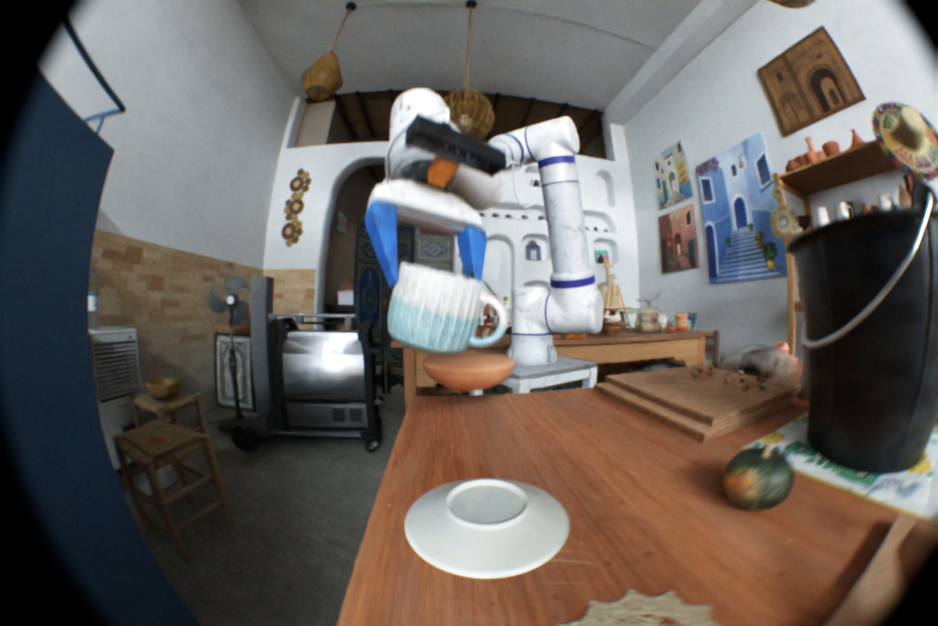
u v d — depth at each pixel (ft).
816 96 3.149
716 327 7.748
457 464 1.051
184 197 5.091
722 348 7.448
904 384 0.283
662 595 0.355
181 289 5.321
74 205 0.456
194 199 5.521
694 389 1.566
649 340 6.036
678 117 8.530
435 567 0.514
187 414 5.120
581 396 1.947
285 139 9.960
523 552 0.545
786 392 1.184
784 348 2.115
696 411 1.203
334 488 4.094
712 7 4.516
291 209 9.959
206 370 6.244
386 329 10.369
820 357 0.689
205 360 6.247
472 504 0.709
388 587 0.430
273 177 9.777
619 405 1.697
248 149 7.688
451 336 0.919
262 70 7.007
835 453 0.520
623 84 10.105
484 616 0.373
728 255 7.143
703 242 8.262
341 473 4.624
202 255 6.157
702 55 6.463
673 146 9.055
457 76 10.349
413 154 1.159
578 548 0.569
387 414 8.113
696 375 1.885
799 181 3.839
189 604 0.846
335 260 13.817
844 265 0.535
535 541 0.579
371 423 5.737
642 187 11.408
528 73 10.135
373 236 0.995
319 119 10.981
